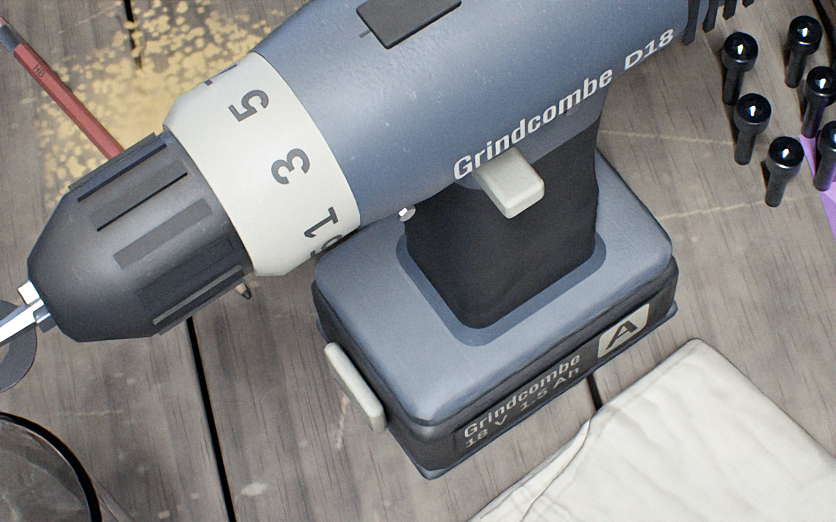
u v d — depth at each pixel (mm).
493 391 535
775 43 634
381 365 527
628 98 627
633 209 543
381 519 564
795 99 623
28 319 386
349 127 379
